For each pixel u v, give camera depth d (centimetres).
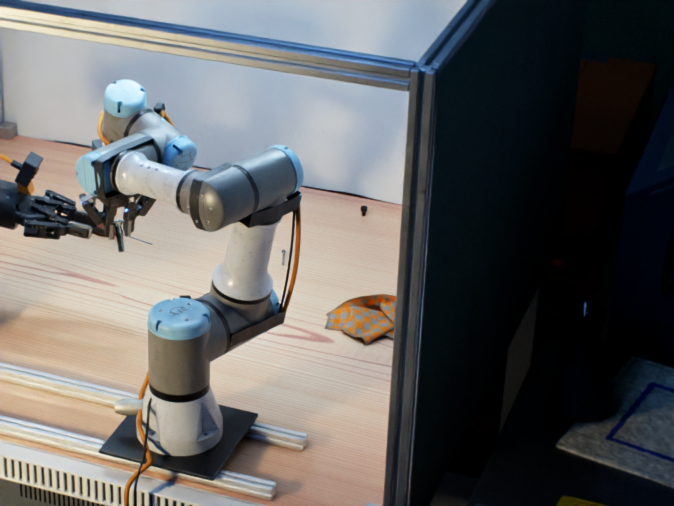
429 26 311.5
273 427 261.7
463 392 257.8
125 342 286.7
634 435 243.3
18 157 347.9
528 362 328.5
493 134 245.0
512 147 258.6
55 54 345.1
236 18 326.0
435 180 216.1
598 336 242.1
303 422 266.6
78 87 347.2
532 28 256.2
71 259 311.2
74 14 224.2
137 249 314.5
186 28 220.0
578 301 245.5
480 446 394.8
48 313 294.7
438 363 238.9
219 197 234.7
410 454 236.9
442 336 237.3
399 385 230.7
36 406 270.1
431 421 243.1
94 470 256.0
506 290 277.4
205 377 252.2
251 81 330.6
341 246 315.8
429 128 211.1
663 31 367.9
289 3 319.9
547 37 268.4
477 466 374.6
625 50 373.0
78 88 347.3
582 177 327.0
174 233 319.9
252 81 330.5
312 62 213.2
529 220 285.4
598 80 352.3
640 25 369.2
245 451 259.9
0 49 350.0
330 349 285.0
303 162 334.7
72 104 349.6
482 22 223.6
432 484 250.6
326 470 255.7
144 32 220.3
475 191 239.5
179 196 239.8
